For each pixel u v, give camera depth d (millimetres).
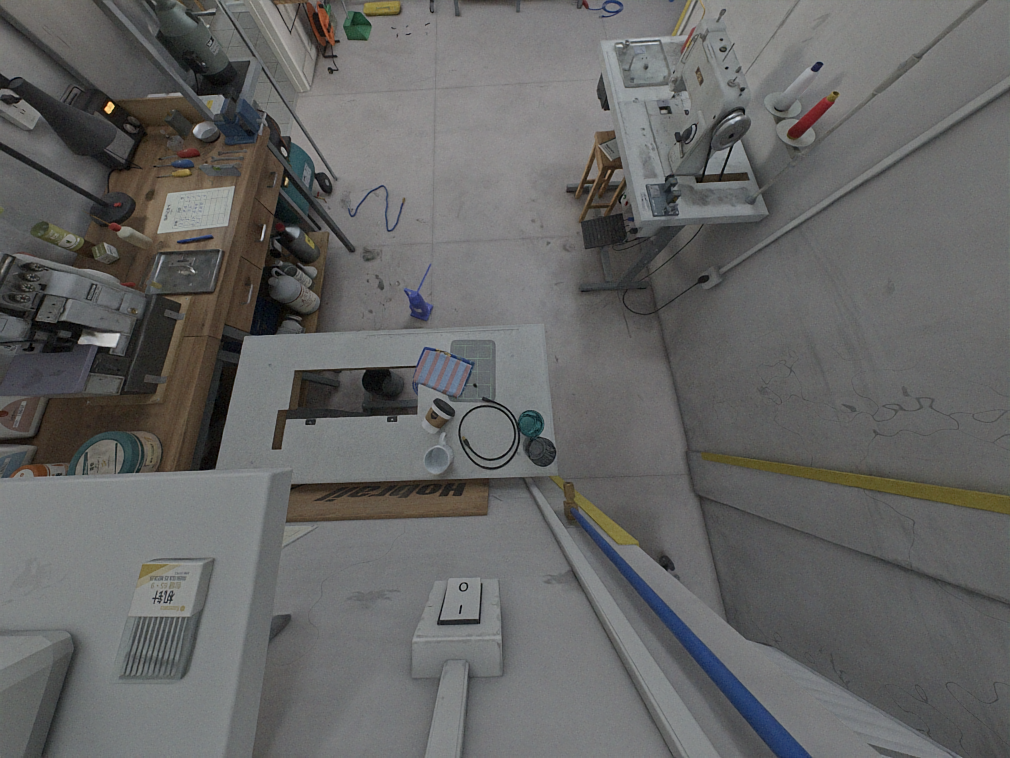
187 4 2752
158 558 147
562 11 2564
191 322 886
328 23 2342
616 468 1490
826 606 898
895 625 742
